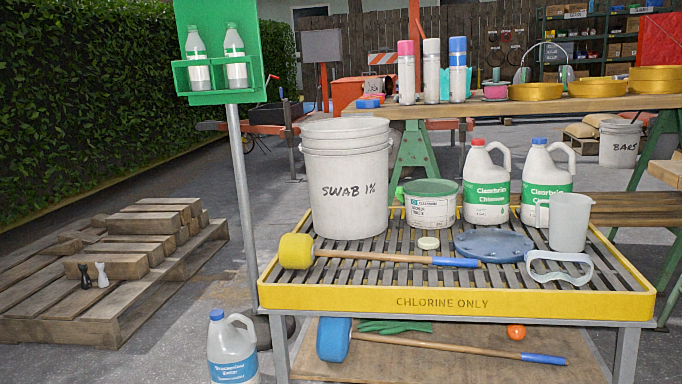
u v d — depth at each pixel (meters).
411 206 1.568
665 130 2.214
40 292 1.984
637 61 4.278
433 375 1.316
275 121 4.280
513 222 1.572
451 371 1.327
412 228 1.680
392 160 3.779
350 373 1.347
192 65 1.448
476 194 1.539
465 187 1.577
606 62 8.377
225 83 1.530
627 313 1.098
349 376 1.335
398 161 1.904
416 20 4.040
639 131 3.655
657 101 1.630
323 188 1.481
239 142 1.608
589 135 4.312
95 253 2.180
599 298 1.099
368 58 8.469
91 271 2.057
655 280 1.900
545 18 7.756
